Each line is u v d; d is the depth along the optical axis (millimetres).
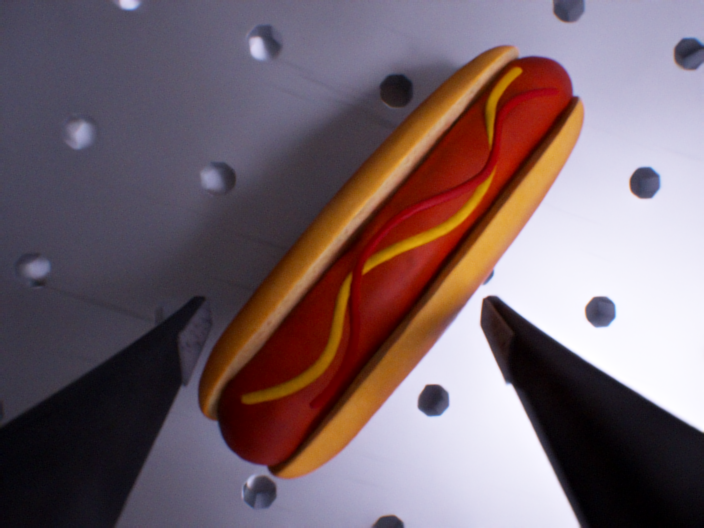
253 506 197
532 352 112
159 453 192
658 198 203
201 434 193
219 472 194
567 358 107
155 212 190
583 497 86
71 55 186
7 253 186
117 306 190
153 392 106
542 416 104
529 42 198
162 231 190
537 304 201
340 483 197
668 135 202
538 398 106
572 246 201
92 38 186
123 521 192
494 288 199
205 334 141
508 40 197
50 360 189
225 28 189
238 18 190
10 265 187
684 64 213
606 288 203
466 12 195
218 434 194
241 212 192
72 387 96
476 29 196
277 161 192
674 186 203
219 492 194
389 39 194
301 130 192
